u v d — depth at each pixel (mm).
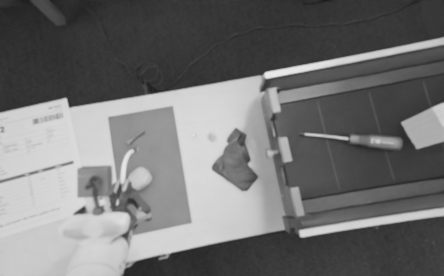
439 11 1547
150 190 814
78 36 1514
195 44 1515
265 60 1506
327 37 1526
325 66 701
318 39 1524
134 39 1515
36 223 804
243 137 818
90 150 833
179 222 803
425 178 713
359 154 719
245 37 1523
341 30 1531
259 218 810
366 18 1541
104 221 484
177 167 824
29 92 1470
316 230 647
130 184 657
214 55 1508
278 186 823
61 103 851
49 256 793
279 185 741
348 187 708
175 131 838
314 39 1524
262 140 841
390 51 707
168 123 841
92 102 1466
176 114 850
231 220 808
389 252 1379
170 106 849
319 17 1541
